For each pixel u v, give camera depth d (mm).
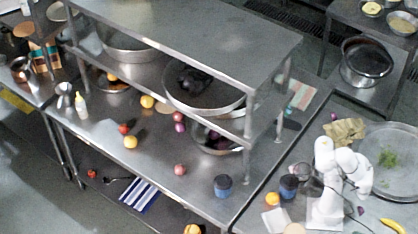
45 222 3514
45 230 3472
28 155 3899
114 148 2863
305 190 2629
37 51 3166
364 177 2258
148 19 2428
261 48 2288
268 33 2354
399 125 2874
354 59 4037
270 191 2628
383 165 2699
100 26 2844
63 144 3283
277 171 2708
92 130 2948
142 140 2899
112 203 3625
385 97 4118
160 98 2611
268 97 2587
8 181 3738
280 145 2870
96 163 3582
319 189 2631
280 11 5033
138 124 2975
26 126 3804
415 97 4274
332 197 2332
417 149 2786
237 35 2346
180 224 3270
